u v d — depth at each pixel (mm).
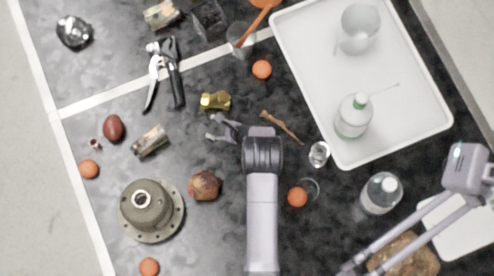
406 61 1961
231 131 1698
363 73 1952
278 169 1323
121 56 1981
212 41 1992
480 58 2845
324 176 1867
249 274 1358
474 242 1791
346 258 1800
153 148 1871
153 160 1887
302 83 1920
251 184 1334
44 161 2735
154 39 1996
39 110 2800
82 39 1963
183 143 1900
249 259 1361
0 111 2801
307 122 1914
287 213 1838
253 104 1932
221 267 1797
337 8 2015
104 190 1863
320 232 1822
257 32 1999
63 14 2024
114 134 1858
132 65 1972
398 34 1986
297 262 1799
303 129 1908
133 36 2000
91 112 1931
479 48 2859
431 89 1923
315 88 1940
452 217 1357
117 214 1798
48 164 2731
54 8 2030
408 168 1871
